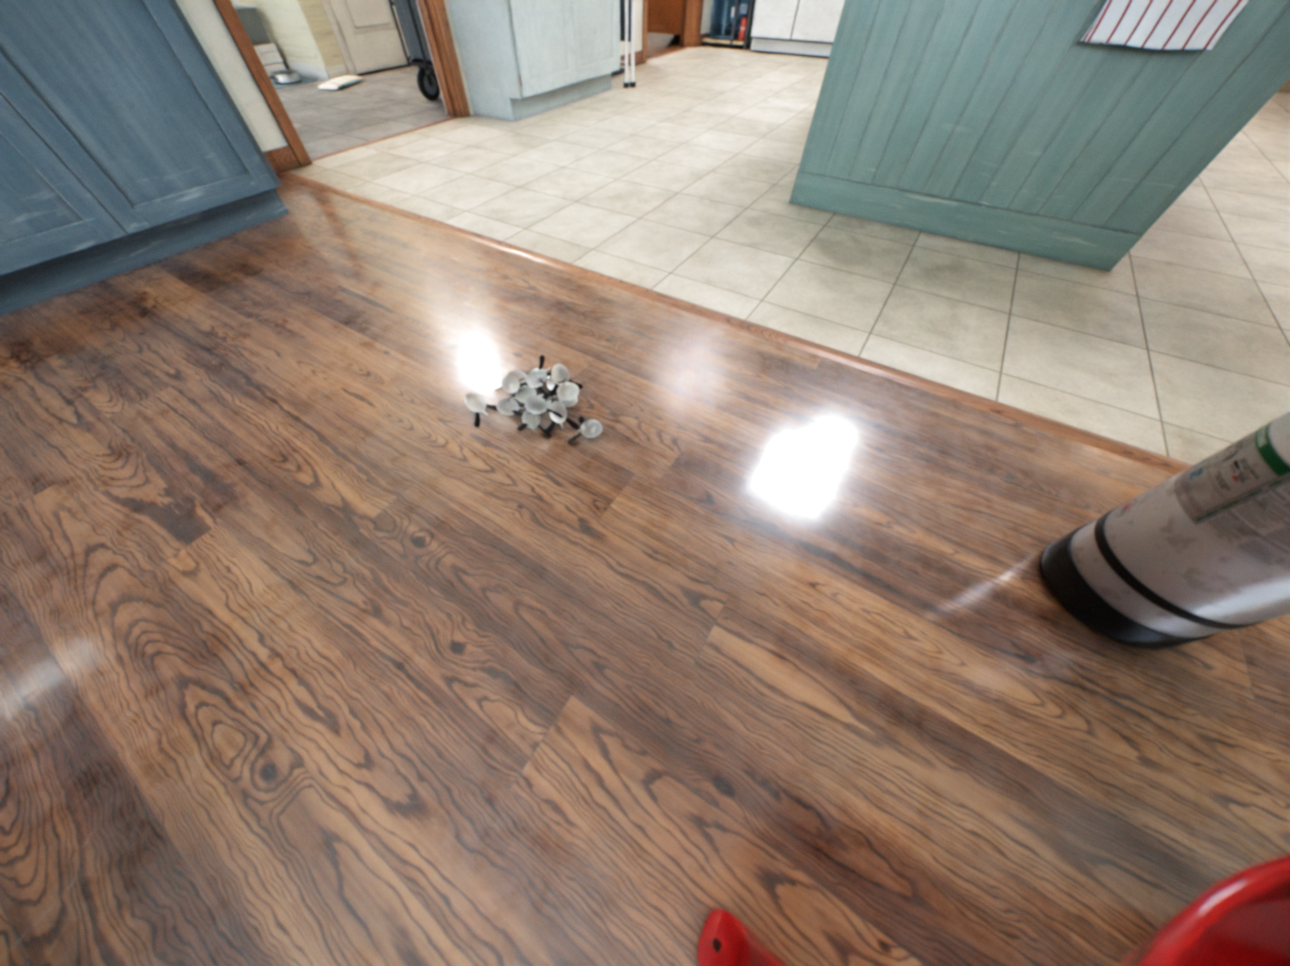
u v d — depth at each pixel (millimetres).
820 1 3348
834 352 1036
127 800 505
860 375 987
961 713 557
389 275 1297
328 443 864
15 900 453
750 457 833
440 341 1081
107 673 594
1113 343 1059
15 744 541
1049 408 915
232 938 435
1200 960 211
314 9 2872
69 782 517
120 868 468
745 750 533
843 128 1399
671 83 2999
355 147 2101
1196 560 492
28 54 995
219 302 1205
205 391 966
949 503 763
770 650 607
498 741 540
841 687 577
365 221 1549
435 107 2607
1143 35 952
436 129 2302
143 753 535
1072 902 447
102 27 1060
